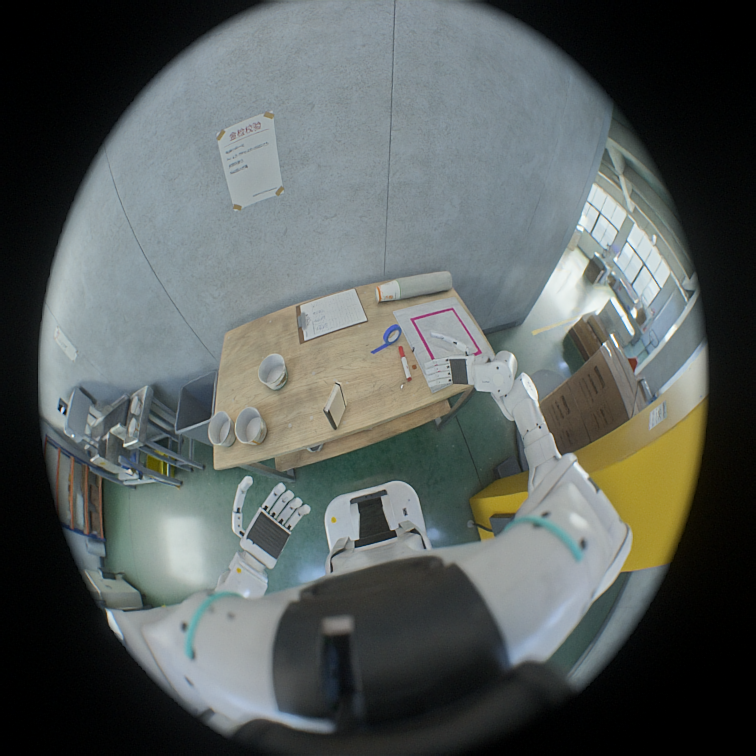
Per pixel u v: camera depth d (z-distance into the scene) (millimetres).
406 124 421
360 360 755
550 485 126
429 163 565
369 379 720
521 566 62
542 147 407
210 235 495
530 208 765
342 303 891
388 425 1160
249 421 626
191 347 814
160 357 718
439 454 1368
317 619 62
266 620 58
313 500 1213
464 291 1277
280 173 460
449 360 569
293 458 1057
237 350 779
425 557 109
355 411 665
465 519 1145
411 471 1318
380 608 68
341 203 638
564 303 2426
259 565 233
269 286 806
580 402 862
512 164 544
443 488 1257
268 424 634
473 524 1069
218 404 658
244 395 681
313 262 807
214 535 986
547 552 59
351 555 279
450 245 941
